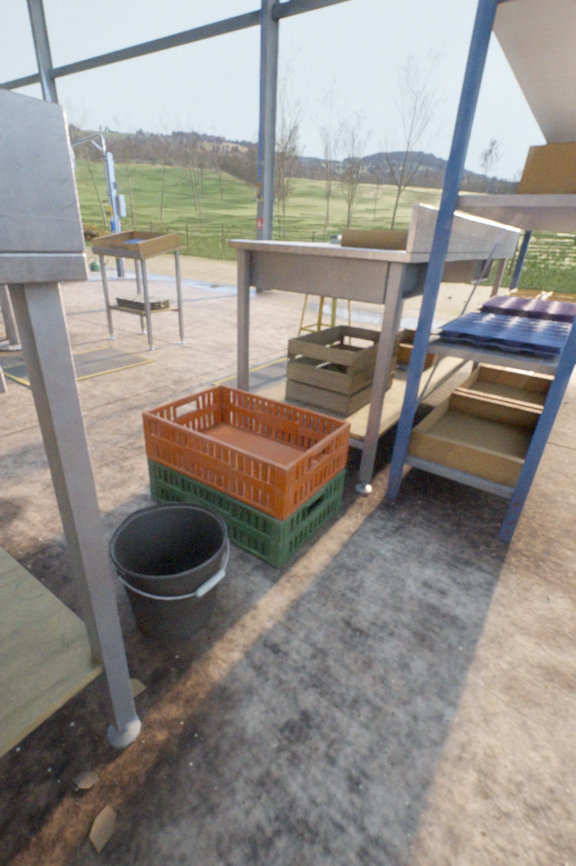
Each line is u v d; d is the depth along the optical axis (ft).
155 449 4.683
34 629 2.515
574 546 4.696
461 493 5.573
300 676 3.144
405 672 3.217
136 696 2.950
